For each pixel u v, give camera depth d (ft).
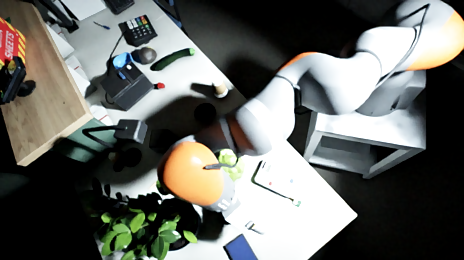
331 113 1.809
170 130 3.425
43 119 2.808
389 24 2.322
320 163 4.796
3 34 3.095
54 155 6.655
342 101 1.693
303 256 2.535
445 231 4.368
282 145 3.035
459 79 5.030
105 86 3.455
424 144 3.051
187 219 2.537
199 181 1.525
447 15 2.053
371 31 2.014
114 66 4.116
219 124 1.823
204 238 2.788
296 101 1.965
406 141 3.105
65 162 6.498
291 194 2.793
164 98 3.660
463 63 4.771
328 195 2.715
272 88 1.782
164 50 4.039
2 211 5.032
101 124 2.975
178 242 2.463
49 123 2.767
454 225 4.377
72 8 4.534
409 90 2.950
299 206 2.715
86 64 4.265
